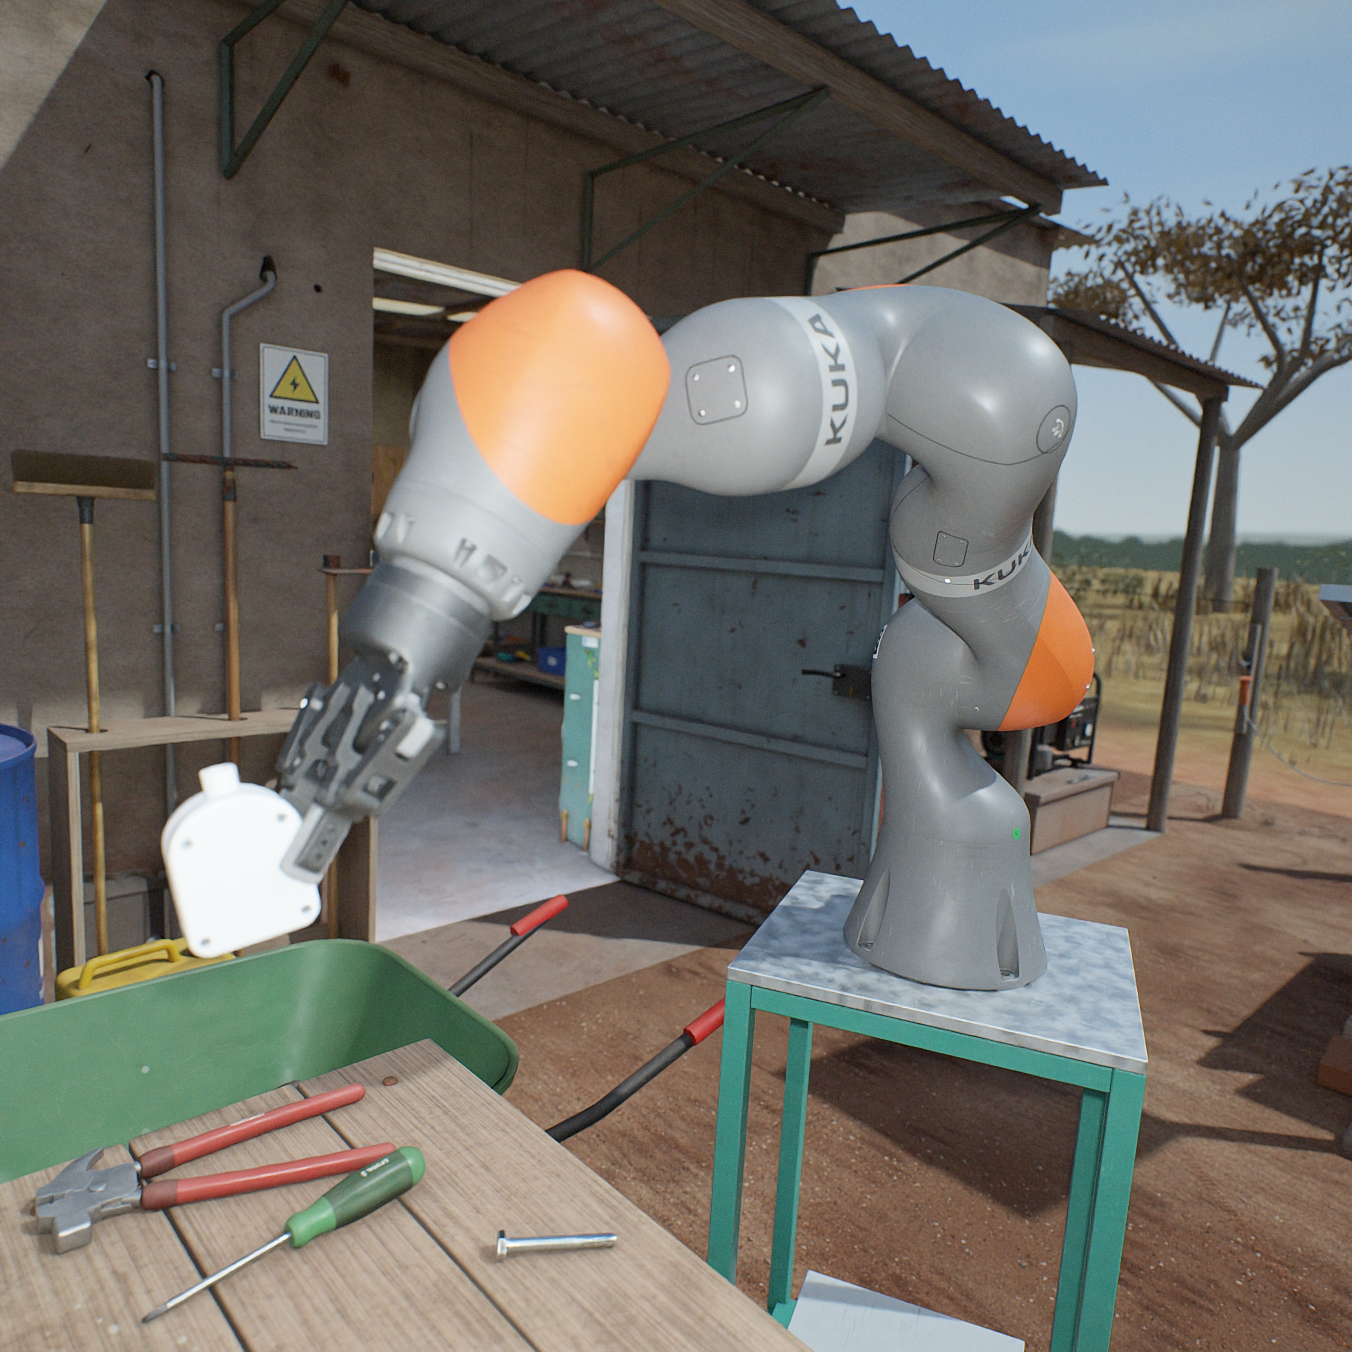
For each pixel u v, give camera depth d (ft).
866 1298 4.656
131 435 7.897
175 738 7.667
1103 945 4.093
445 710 22.285
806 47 7.893
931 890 3.678
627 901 11.581
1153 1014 9.500
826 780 10.453
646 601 11.709
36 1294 2.149
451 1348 2.071
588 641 13.044
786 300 2.237
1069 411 2.524
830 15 7.614
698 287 11.725
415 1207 2.486
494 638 26.825
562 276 1.847
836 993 3.544
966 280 15.467
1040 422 2.477
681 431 2.227
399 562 1.818
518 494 1.784
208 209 8.030
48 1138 4.663
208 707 8.606
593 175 10.349
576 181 10.363
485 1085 3.037
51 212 7.320
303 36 8.332
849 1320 4.519
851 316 2.329
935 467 2.693
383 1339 2.084
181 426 8.135
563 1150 2.744
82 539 7.382
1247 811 17.429
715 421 2.176
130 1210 2.403
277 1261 2.282
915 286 2.676
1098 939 4.154
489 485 1.768
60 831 7.496
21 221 7.208
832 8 7.399
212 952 1.641
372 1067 3.099
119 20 7.421
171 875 1.631
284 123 8.325
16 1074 4.645
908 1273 5.954
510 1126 2.839
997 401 2.450
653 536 11.564
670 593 11.485
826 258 13.181
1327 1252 6.353
